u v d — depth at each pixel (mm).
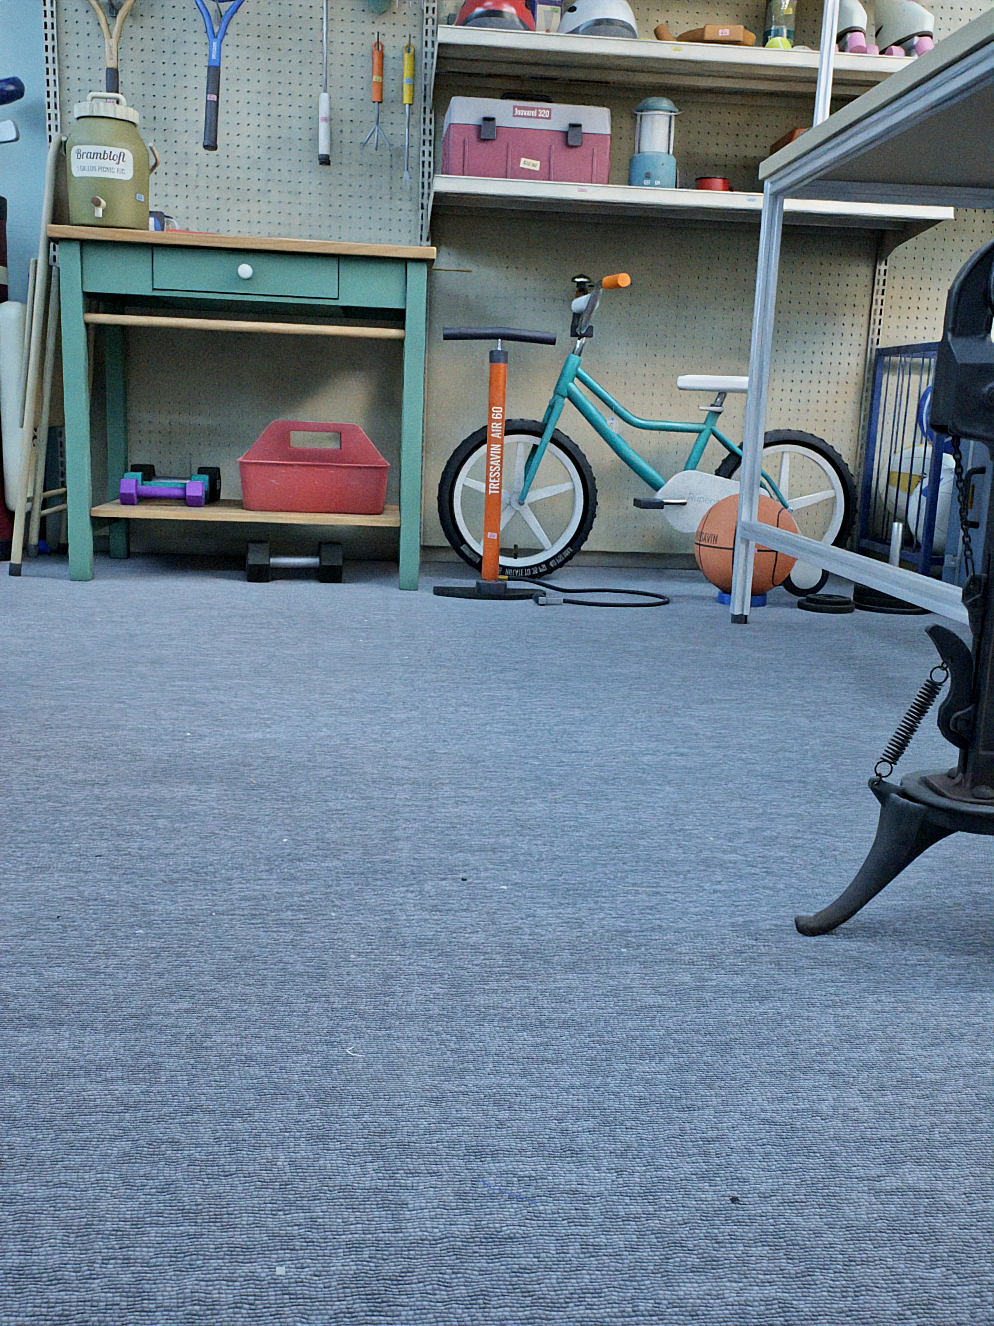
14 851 1172
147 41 3087
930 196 2492
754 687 2017
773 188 2424
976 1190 717
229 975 939
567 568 3434
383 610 2612
